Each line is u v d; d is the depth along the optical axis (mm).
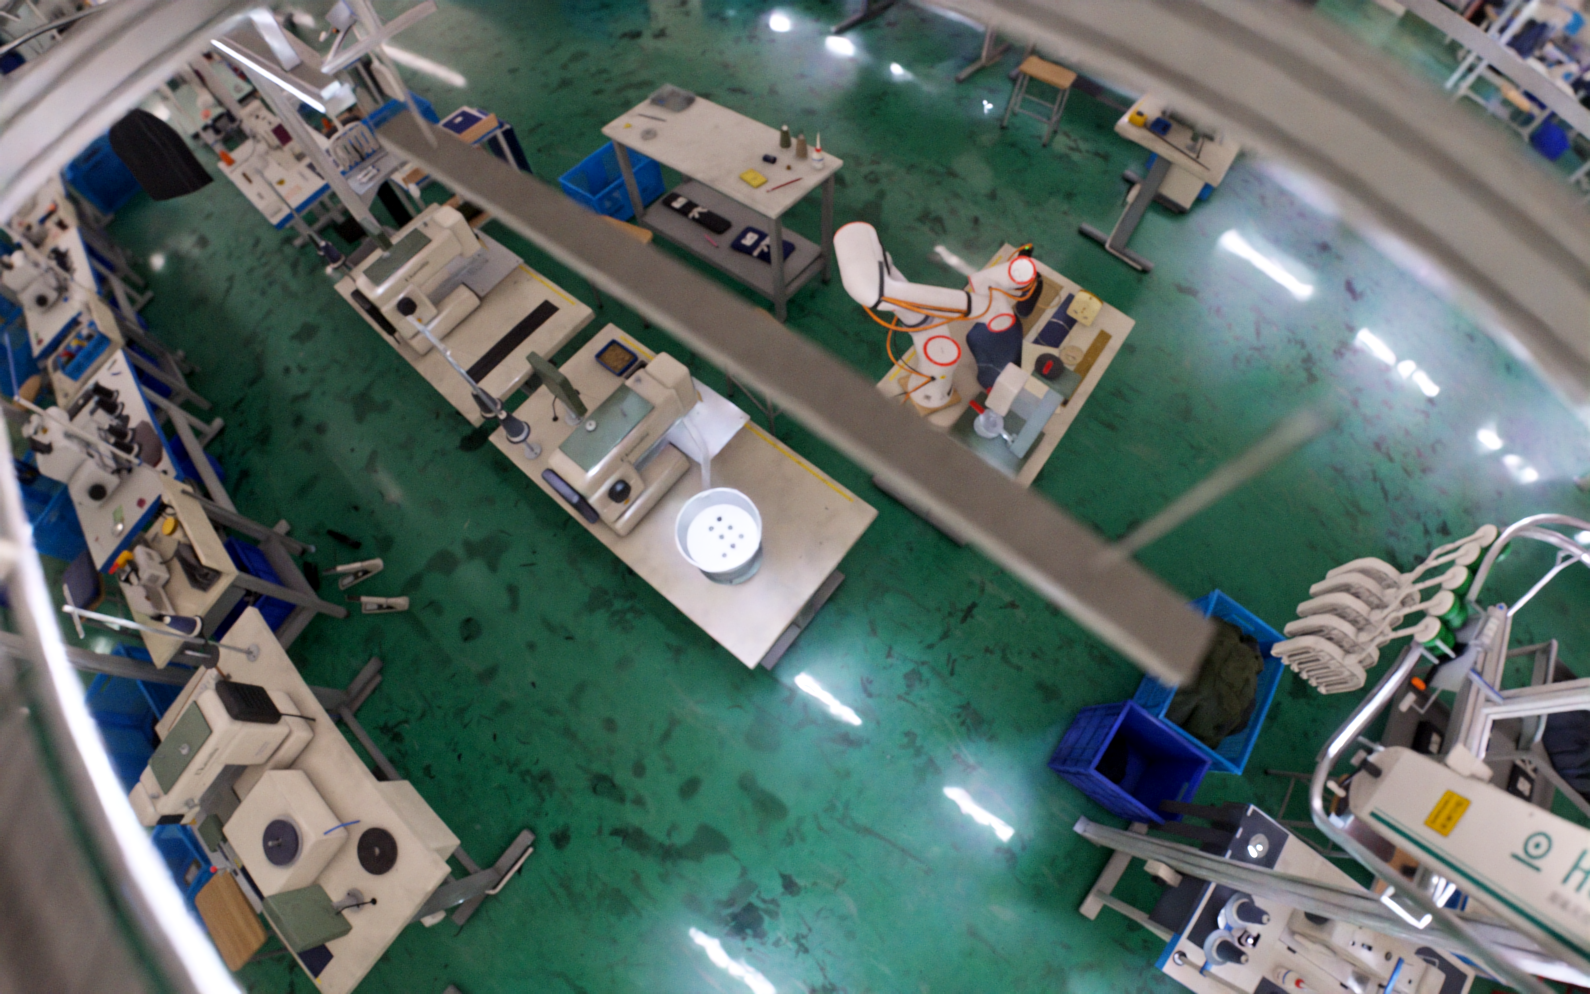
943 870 2078
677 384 1550
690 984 1908
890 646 2389
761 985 1915
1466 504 2679
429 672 2299
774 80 3780
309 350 2913
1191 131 2577
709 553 1579
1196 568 2522
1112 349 2022
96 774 233
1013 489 484
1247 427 2804
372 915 1318
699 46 3974
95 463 1659
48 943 198
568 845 2079
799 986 1916
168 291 3151
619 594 2445
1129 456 2721
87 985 192
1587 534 2628
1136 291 3108
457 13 4395
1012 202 3336
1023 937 1982
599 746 2221
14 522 290
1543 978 1725
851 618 2428
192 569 1598
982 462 493
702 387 1823
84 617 1860
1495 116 4640
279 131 2308
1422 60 4938
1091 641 2401
